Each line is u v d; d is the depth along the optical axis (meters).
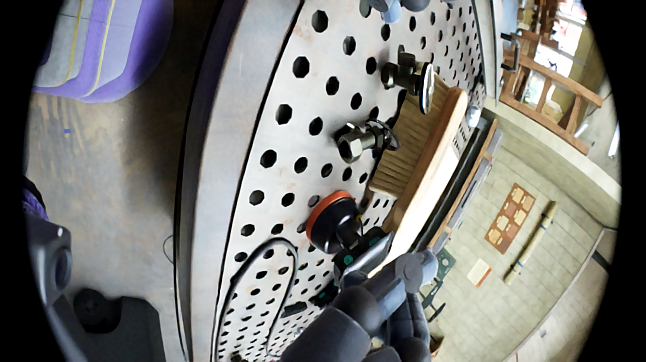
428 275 0.084
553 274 1.065
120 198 0.709
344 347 0.056
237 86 0.134
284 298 0.332
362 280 0.120
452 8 0.213
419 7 0.077
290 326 0.436
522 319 1.222
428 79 0.166
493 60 0.278
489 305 1.546
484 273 1.660
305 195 0.236
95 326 0.597
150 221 0.870
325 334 0.060
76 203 0.539
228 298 0.236
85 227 0.604
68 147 0.444
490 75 0.329
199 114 0.230
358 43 0.174
